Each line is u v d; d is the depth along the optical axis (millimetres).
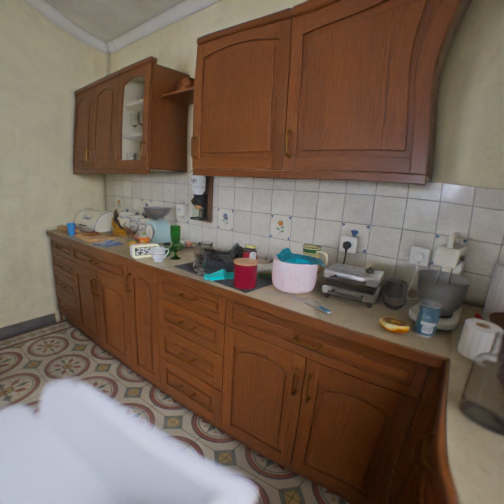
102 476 248
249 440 1386
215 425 1634
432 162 1190
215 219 2067
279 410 1246
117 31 2263
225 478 173
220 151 1519
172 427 1605
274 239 1804
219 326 1375
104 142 2159
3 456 278
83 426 247
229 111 1444
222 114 1472
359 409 1025
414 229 1345
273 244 1814
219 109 1478
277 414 1256
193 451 1450
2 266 2196
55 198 2480
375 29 989
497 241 1136
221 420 1488
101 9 2057
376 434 997
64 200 2555
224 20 1748
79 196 2668
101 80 2071
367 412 1008
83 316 2287
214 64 1449
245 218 1910
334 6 1055
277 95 1277
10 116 2079
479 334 769
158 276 1592
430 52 907
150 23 2098
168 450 192
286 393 1219
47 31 2205
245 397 1353
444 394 641
